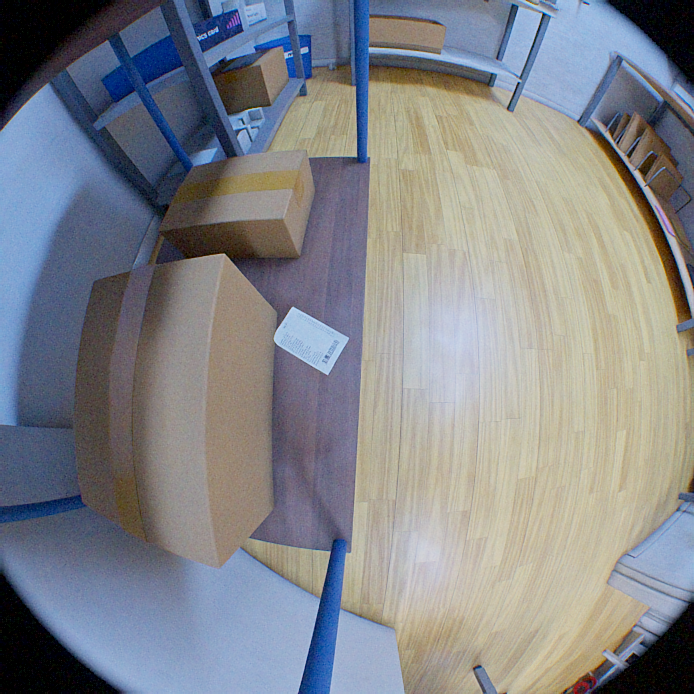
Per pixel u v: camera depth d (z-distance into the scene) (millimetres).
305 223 464
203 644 158
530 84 907
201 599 264
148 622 130
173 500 186
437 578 481
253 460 307
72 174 281
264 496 327
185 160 456
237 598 326
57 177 233
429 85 970
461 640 397
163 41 150
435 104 901
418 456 566
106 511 174
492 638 384
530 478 538
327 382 411
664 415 536
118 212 515
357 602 466
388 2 528
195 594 267
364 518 532
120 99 253
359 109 373
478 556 491
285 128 848
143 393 211
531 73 808
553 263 680
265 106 735
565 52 473
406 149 794
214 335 232
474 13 483
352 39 644
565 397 584
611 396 576
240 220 349
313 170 519
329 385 410
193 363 217
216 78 538
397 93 927
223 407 244
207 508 186
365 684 187
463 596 457
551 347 618
